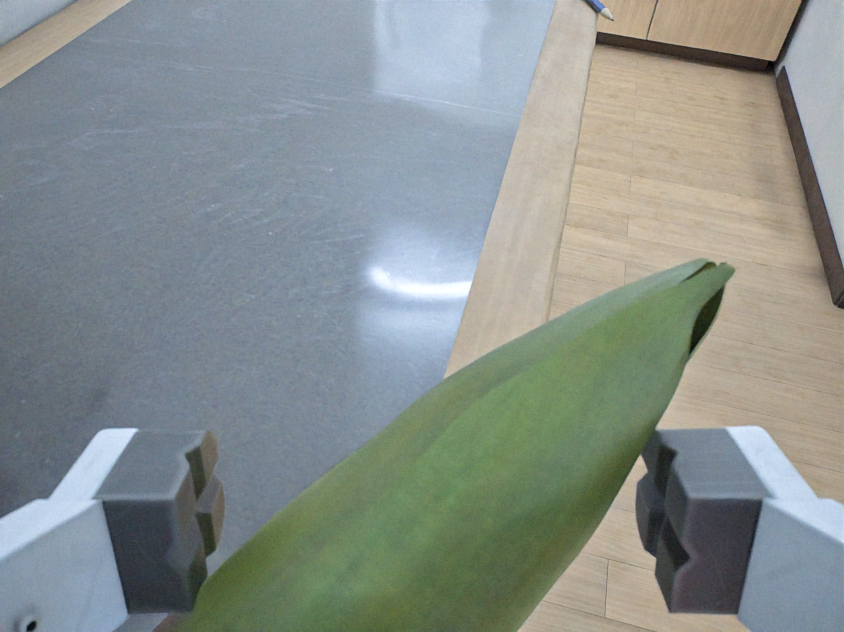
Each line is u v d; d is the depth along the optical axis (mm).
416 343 357
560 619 1195
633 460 90
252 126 495
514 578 83
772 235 2028
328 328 360
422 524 82
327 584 82
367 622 79
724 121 2499
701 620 1211
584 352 88
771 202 2150
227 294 373
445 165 476
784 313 1791
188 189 437
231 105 514
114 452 92
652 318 89
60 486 86
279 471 299
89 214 413
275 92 532
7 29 565
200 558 94
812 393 1602
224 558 270
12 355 334
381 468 88
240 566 91
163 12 620
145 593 90
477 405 87
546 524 83
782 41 2677
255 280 382
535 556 83
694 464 88
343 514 87
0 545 76
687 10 2688
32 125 476
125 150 463
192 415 316
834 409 1573
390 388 335
